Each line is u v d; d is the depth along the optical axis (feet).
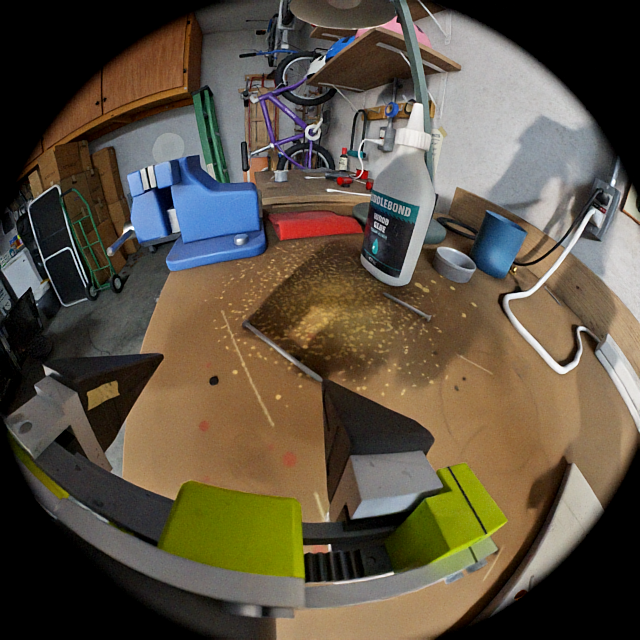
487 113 0.896
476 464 0.302
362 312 0.592
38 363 2.619
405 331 0.553
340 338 0.522
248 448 0.325
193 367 0.428
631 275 0.342
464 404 0.401
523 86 0.460
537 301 0.766
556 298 0.840
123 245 6.580
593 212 0.401
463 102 1.027
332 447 0.225
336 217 0.964
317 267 0.747
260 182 2.077
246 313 0.562
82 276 4.200
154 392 0.369
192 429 0.332
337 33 1.238
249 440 0.336
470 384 0.439
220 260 0.736
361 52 0.967
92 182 3.816
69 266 3.799
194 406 0.365
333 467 0.199
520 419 0.360
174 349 0.456
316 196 1.601
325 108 3.619
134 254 6.948
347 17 0.350
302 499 0.272
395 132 2.032
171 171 0.483
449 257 0.868
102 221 4.961
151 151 5.013
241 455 0.314
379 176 0.542
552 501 0.190
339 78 1.742
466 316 0.619
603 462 0.186
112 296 4.925
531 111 0.552
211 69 3.541
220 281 0.661
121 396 0.199
